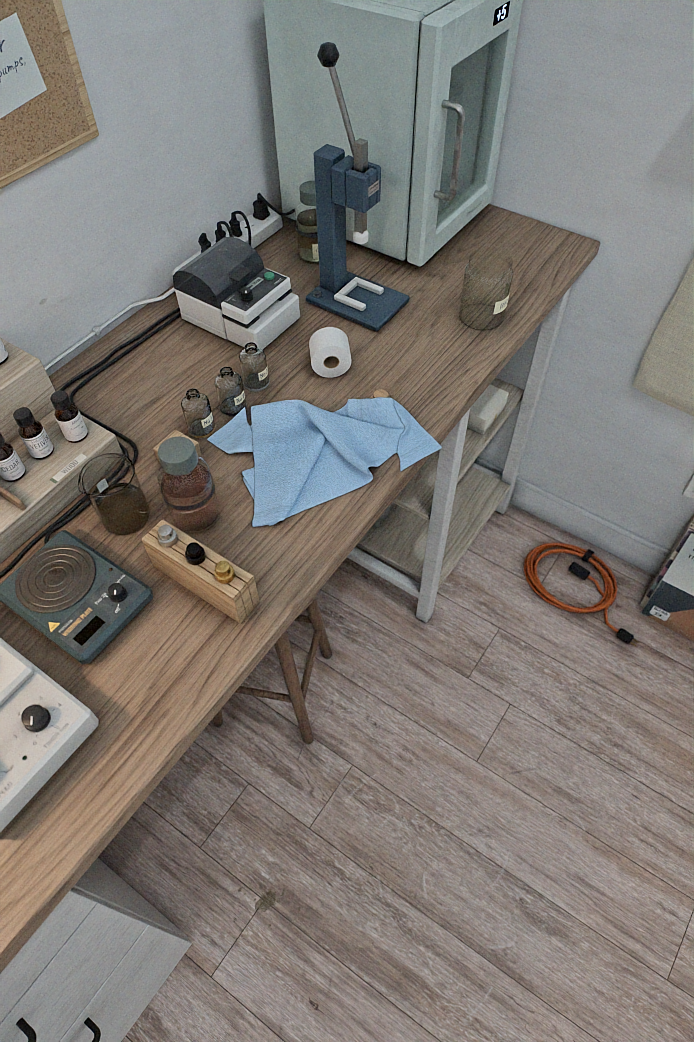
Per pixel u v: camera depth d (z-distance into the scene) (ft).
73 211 3.520
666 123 3.891
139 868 5.043
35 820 2.450
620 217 4.418
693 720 5.652
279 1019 4.497
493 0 3.494
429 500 5.073
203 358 3.884
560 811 5.251
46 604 2.856
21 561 3.099
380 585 6.439
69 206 3.487
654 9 3.550
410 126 3.665
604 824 5.190
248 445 3.450
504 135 4.488
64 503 3.253
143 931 3.573
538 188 4.604
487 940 4.754
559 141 4.311
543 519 6.853
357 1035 4.442
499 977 4.623
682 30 3.543
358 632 6.157
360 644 6.089
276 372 3.810
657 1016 4.476
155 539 2.903
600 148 4.196
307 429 3.512
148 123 3.643
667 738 5.568
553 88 4.113
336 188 3.572
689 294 4.391
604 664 5.953
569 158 4.348
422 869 5.026
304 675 5.270
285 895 4.933
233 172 4.343
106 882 3.809
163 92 3.628
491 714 5.705
